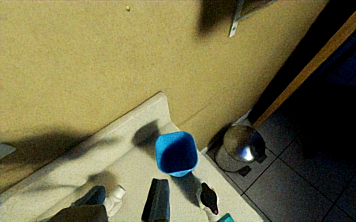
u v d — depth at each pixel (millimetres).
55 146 212
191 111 449
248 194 1052
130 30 168
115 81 202
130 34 171
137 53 194
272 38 462
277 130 1277
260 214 988
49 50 134
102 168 302
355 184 1031
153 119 298
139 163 311
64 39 135
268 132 1274
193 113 471
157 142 228
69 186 271
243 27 313
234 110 853
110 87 203
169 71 259
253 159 818
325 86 1237
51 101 166
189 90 351
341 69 1564
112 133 244
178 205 267
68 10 124
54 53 138
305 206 990
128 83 219
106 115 235
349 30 547
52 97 164
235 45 344
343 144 987
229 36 295
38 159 209
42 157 211
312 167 1107
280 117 1337
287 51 698
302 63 1370
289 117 1330
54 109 174
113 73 191
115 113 244
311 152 1088
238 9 255
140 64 209
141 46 190
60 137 207
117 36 163
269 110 1053
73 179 263
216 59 333
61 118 188
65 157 224
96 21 142
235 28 286
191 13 205
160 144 242
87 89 184
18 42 118
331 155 1140
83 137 235
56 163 220
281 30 465
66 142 220
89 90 186
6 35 112
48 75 147
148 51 203
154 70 234
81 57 155
